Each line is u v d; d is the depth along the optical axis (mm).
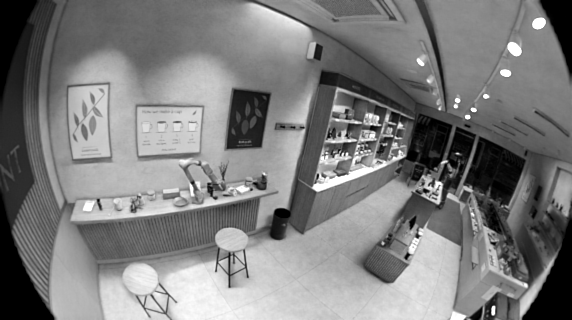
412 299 1516
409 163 6885
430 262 2181
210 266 1846
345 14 1402
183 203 1515
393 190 5055
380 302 1571
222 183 1770
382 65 2983
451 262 2063
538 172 1609
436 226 3279
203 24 1286
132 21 862
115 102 1028
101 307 563
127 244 1338
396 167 5802
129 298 926
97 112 923
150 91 1220
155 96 1265
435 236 2907
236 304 1434
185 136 1565
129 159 1249
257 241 2493
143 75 1129
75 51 579
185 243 1882
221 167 1942
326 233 2927
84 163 916
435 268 2015
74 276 430
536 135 1150
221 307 1343
